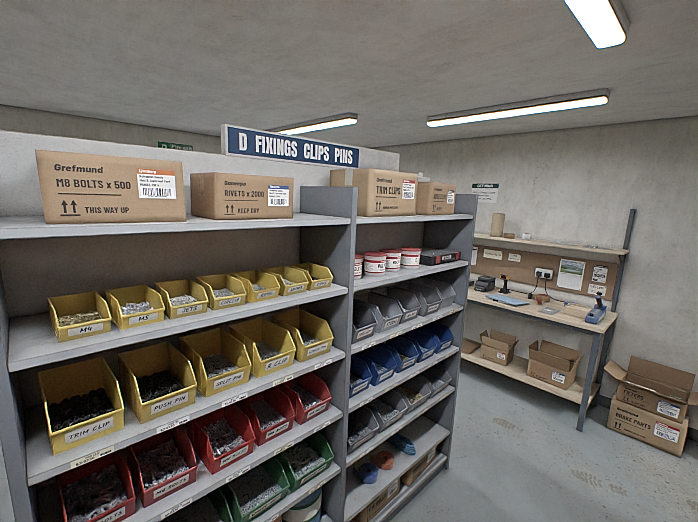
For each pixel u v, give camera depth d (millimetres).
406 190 1597
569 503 2117
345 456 1540
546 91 2102
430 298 2019
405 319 1788
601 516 2037
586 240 3106
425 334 2068
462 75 1883
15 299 949
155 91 2419
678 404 2515
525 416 2957
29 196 934
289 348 1307
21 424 847
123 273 1118
